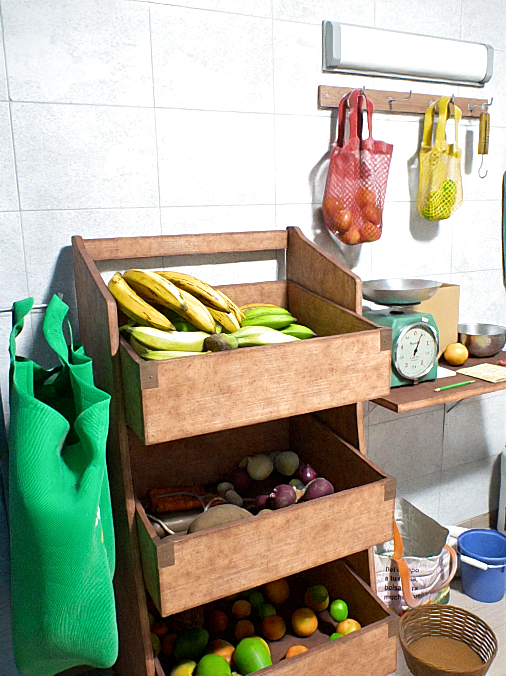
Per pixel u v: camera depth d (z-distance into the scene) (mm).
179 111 1557
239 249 1661
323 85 1714
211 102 1591
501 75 2038
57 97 1417
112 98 1475
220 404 1189
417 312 1733
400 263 1987
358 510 1371
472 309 2181
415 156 1933
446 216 1898
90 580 958
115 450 1290
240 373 1196
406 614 1795
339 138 1744
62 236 1482
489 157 2082
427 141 1891
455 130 1850
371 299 1666
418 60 1810
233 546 1231
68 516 908
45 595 928
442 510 2310
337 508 1341
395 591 1809
